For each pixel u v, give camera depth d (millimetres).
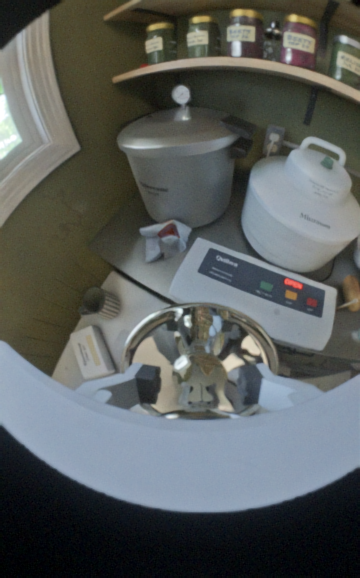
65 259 410
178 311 120
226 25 191
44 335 332
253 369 63
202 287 323
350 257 441
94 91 268
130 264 449
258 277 332
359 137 297
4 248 197
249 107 414
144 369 60
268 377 54
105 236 509
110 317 378
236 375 106
